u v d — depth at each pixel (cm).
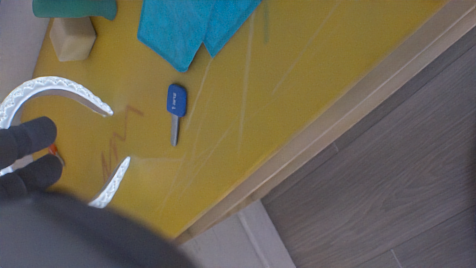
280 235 96.6
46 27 50.2
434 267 70.8
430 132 67.6
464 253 66.4
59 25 38.3
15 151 15.2
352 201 81.3
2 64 50.5
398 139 72.2
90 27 40.1
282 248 95.1
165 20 32.2
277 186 94.7
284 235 95.8
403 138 71.4
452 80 63.4
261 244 91.0
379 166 75.8
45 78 34.4
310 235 90.4
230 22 27.5
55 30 39.1
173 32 31.6
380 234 78.0
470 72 61.0
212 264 80.6
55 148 52.9
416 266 73.4
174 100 32.7
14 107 31.3
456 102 63.5
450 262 68.5
